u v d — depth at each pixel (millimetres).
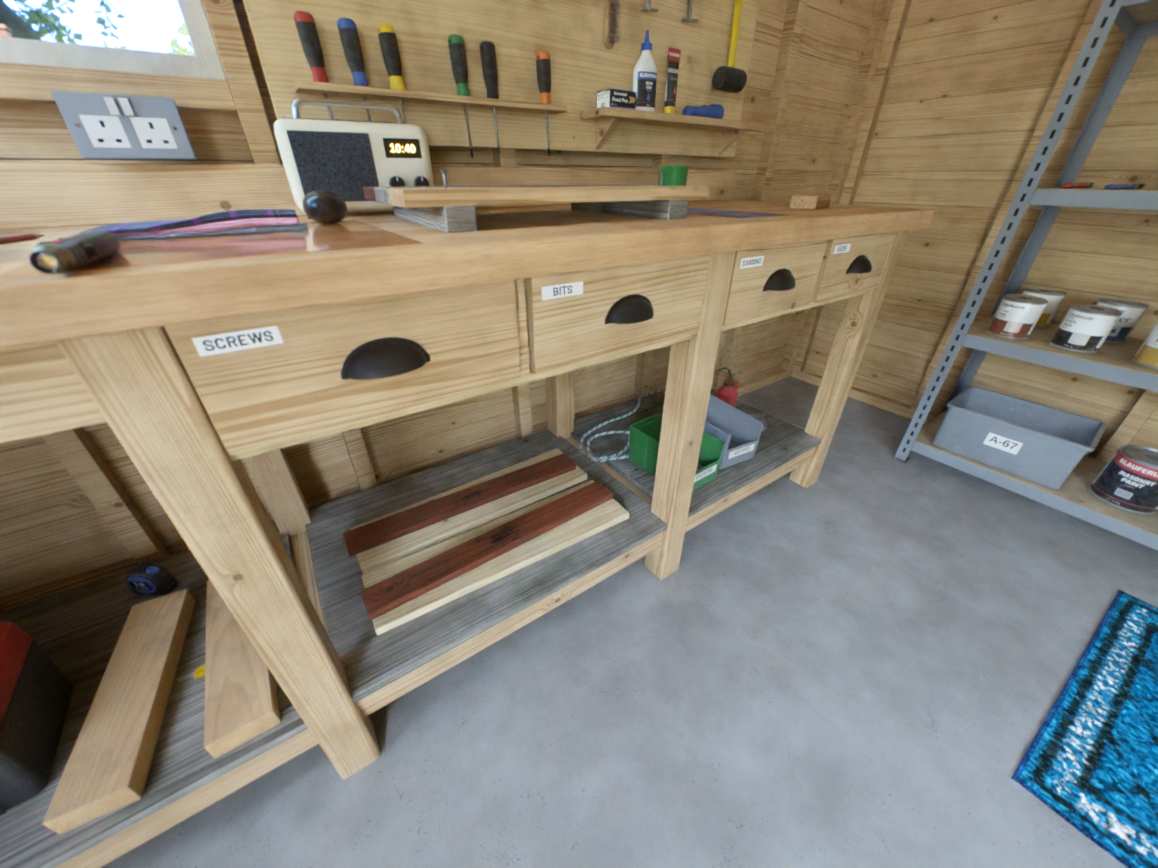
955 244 1711
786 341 2320
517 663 984
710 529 1361
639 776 796
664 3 1112
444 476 1259
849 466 1659
